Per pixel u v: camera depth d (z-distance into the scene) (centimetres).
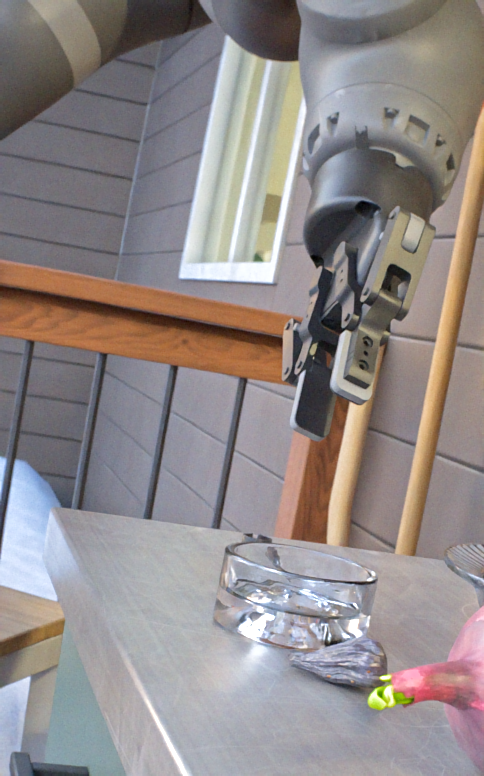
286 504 194.0
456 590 76.6
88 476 458.9
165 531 77.0
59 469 474.8
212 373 291.5
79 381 470.3
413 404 173.5
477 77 74.1
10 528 307.0
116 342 177.9
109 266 464.6
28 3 91.6
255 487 243.1
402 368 179.2
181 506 303.2
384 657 49.1
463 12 72.5
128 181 460.1
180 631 53.6
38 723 114.2
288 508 192.8
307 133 72.5
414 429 172.0
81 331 176.0
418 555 164.9
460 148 72.6
